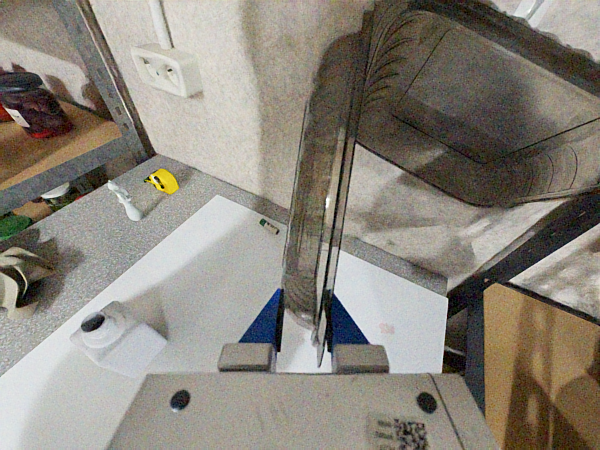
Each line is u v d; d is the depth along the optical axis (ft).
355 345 0.353
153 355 1.122
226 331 1.253
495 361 1.075
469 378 1.107
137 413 0.257
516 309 1.255
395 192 1.377
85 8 1.495
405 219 1.471
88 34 1.490
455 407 0.264
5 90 1.521
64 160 1.658
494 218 1.220
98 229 1.593
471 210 1.246
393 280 1.553
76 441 0.938
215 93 1.482
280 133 1.463
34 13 1.729
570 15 0.713
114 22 1.467
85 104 2.230
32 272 1.248
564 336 1.184
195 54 1.364
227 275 1.460
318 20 0.998
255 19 1.103
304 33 1.052
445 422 0.252
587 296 1.274
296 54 1.124
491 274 1.341
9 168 1.556
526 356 1.103
